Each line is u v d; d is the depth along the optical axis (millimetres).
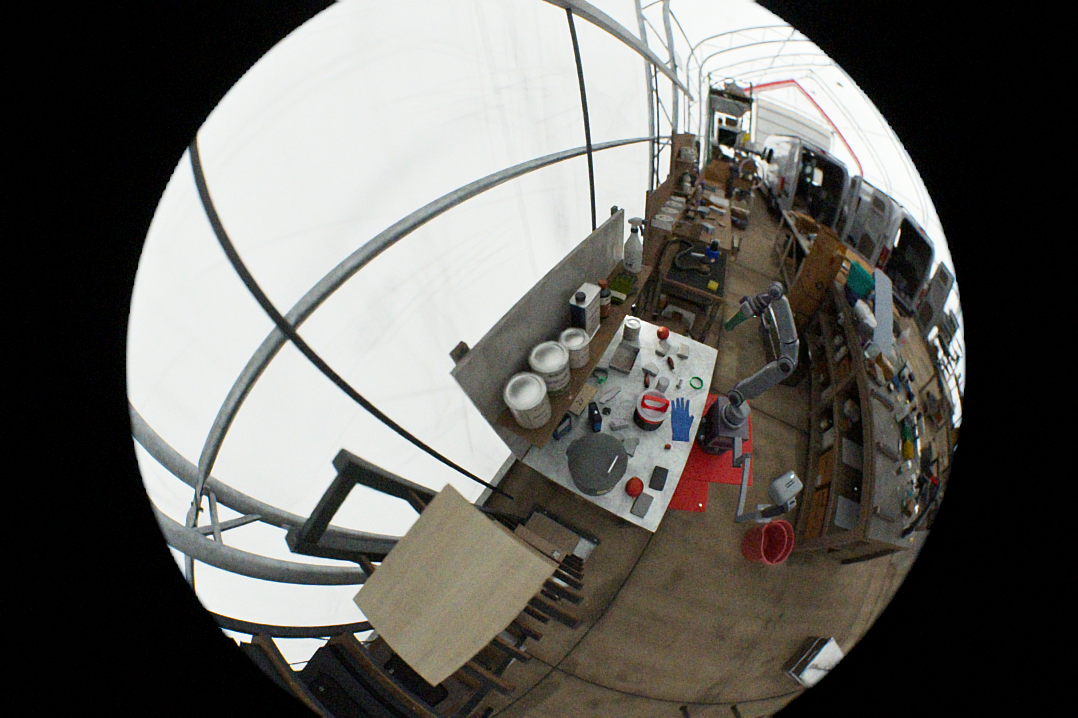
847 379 1055
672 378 1152
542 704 607
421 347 855
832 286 1437
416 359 853
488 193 805
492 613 285
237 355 297
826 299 1573
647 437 1004
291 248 355
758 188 6071
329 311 518
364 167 413
